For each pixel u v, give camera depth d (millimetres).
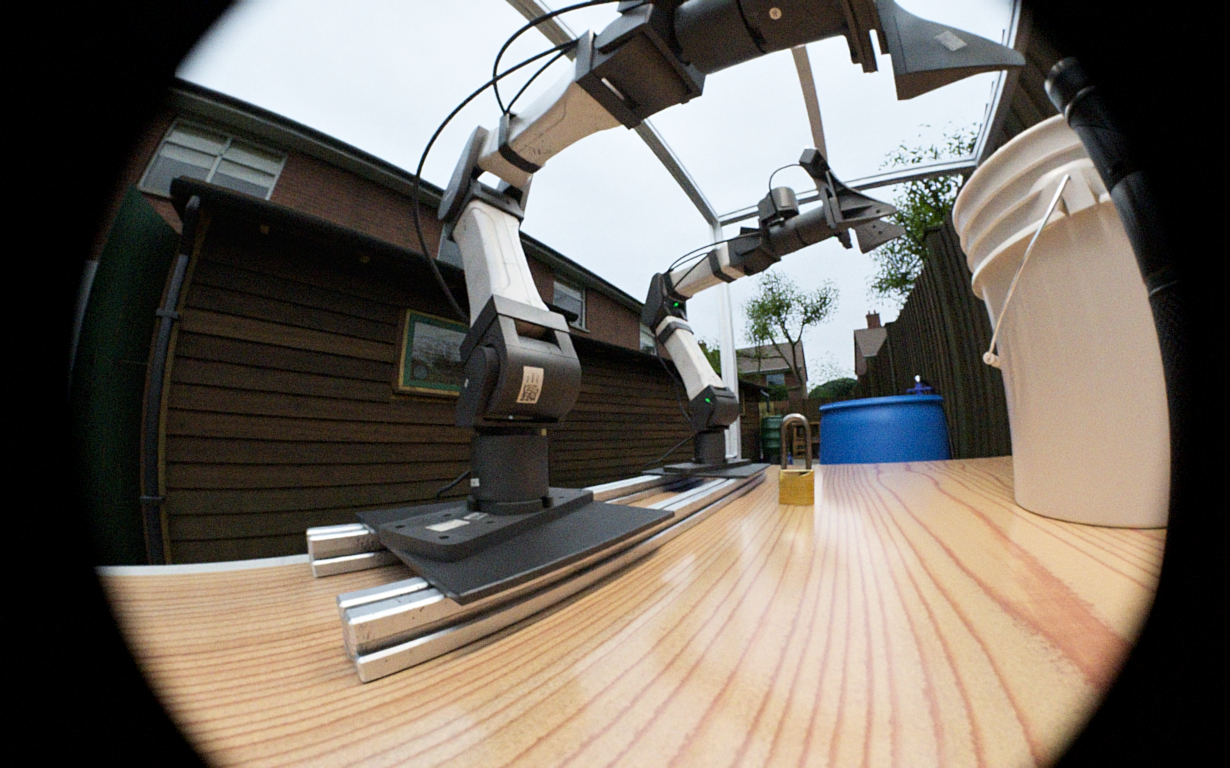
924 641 102
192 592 92
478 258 283
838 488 500
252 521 1063
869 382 4803
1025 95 361
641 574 223
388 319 1789
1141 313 95
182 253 754
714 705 94
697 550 270
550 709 93
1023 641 74
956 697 65
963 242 297
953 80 97
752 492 531
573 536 206
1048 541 144
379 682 90
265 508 1127
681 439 5398
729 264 572
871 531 267
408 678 97
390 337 1800
